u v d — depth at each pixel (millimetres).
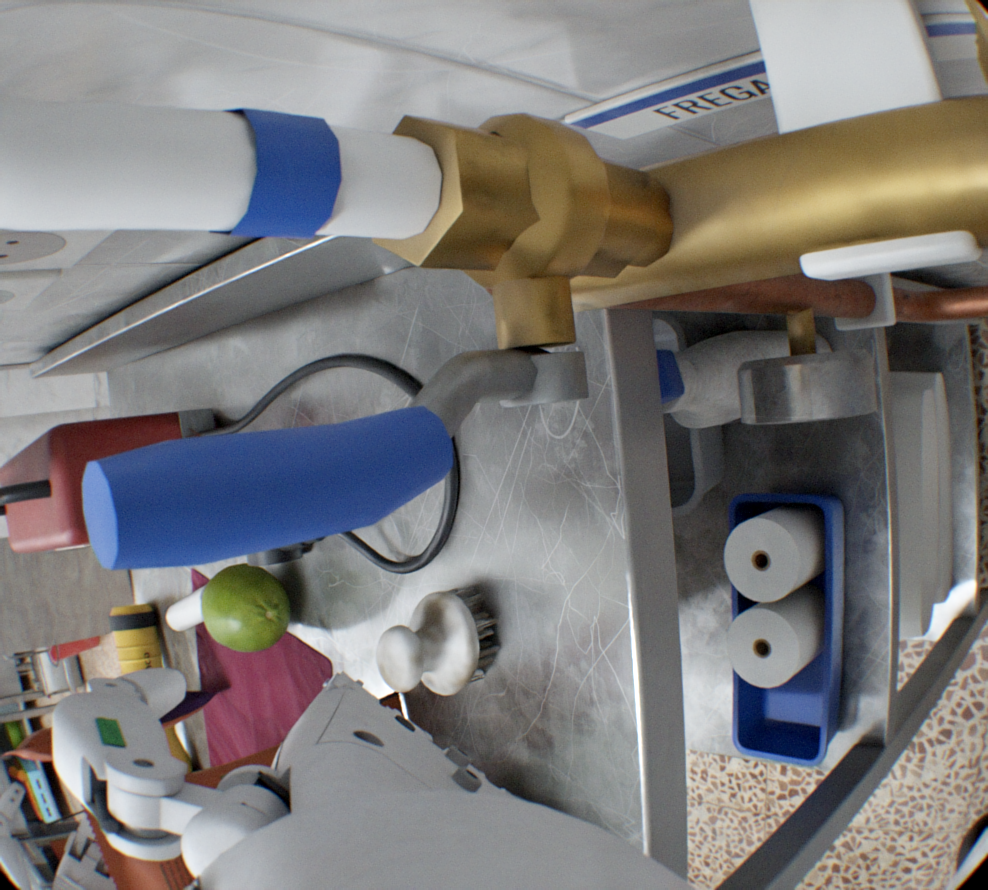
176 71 178
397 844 74
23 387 1548
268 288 414
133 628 681
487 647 398
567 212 139
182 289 419
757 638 616
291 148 107
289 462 108
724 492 720
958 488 896
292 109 219
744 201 159
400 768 142
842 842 1167
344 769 131
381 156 120
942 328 892
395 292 418
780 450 677
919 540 800
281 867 80
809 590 650
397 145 123
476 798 91
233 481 101
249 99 206
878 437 612
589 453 342
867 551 627
